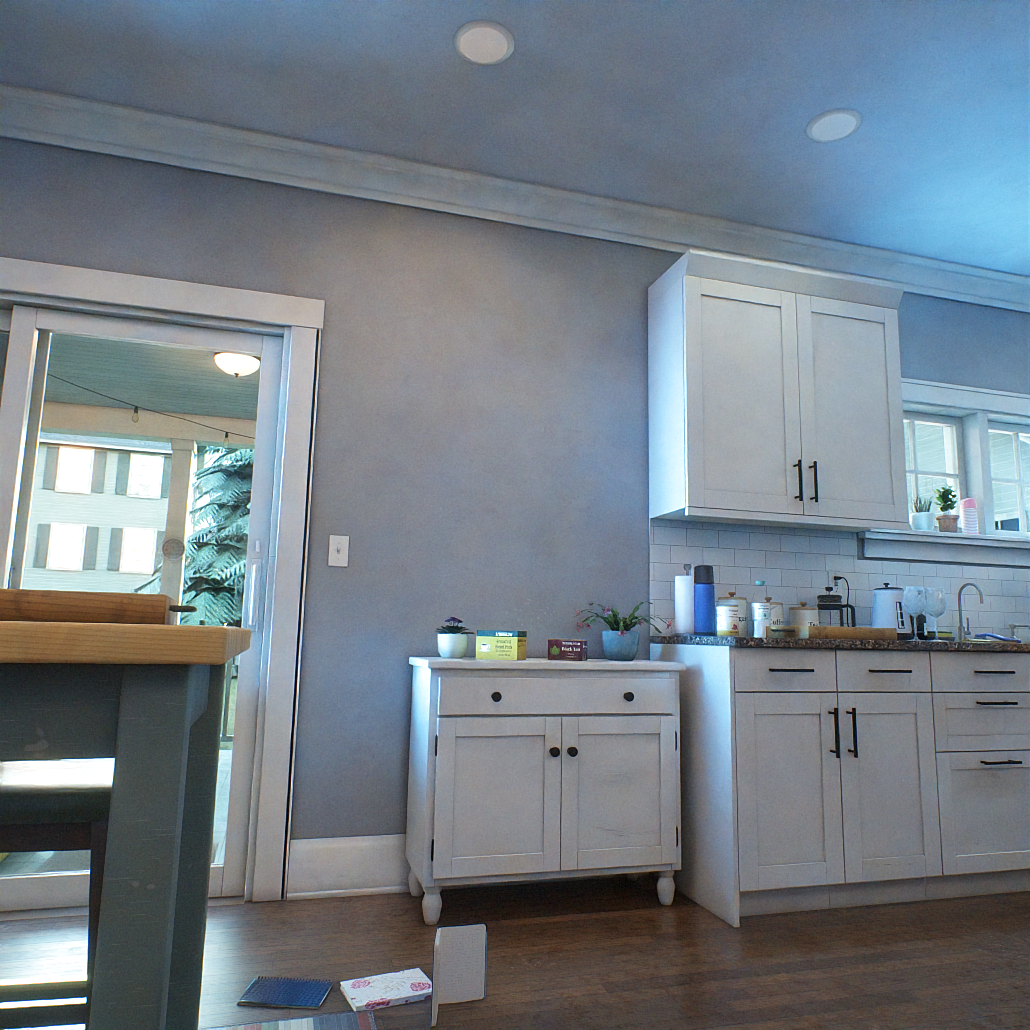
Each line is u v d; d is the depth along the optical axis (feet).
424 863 8.137
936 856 9.061
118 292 9.201
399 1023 6.062
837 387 10.741
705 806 8.945
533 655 10.079
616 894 9.227
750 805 8.491
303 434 9.583
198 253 9.608
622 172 10.361
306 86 8.853
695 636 9.404
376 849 9.161
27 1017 4.183
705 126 9.398
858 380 10.859
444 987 6.412
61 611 3.551
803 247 11.941
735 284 10.476
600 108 9.118
